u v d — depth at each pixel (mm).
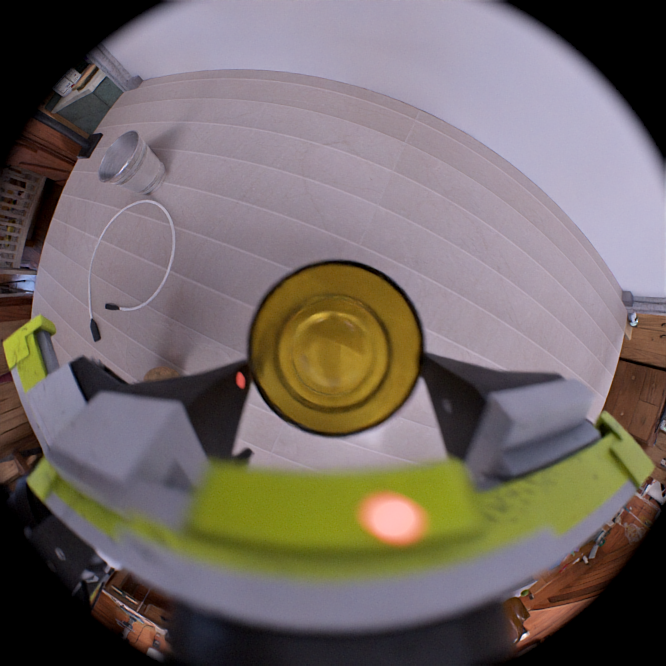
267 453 289
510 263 272
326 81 238
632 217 138
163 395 60
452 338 280
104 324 266
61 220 240
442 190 261
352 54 176
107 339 269
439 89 192
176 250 261
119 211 246
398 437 291
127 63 133
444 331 279
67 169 608
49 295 255
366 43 151
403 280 272
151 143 239
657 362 625
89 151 218
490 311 278
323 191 259
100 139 225
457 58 127
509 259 272
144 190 229
